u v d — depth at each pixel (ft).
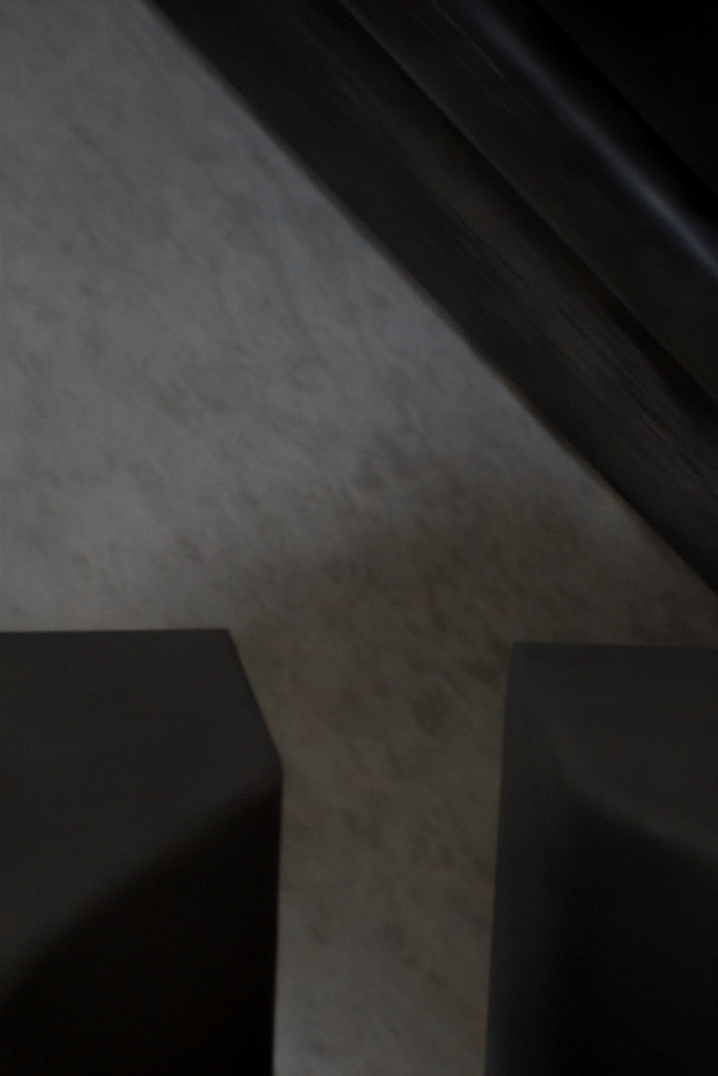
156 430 1.510
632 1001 0.247
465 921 1.513
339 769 1.507
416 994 1.498
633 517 1.586
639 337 1.182
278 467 1.527
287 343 1.542
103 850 0.223
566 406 1.289
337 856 1.498
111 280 1.518
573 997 0.260
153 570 1.496
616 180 0.980
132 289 1.521
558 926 0.266
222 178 1.548
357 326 1.556
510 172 1.018
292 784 1.498
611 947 0.250
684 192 0.982
